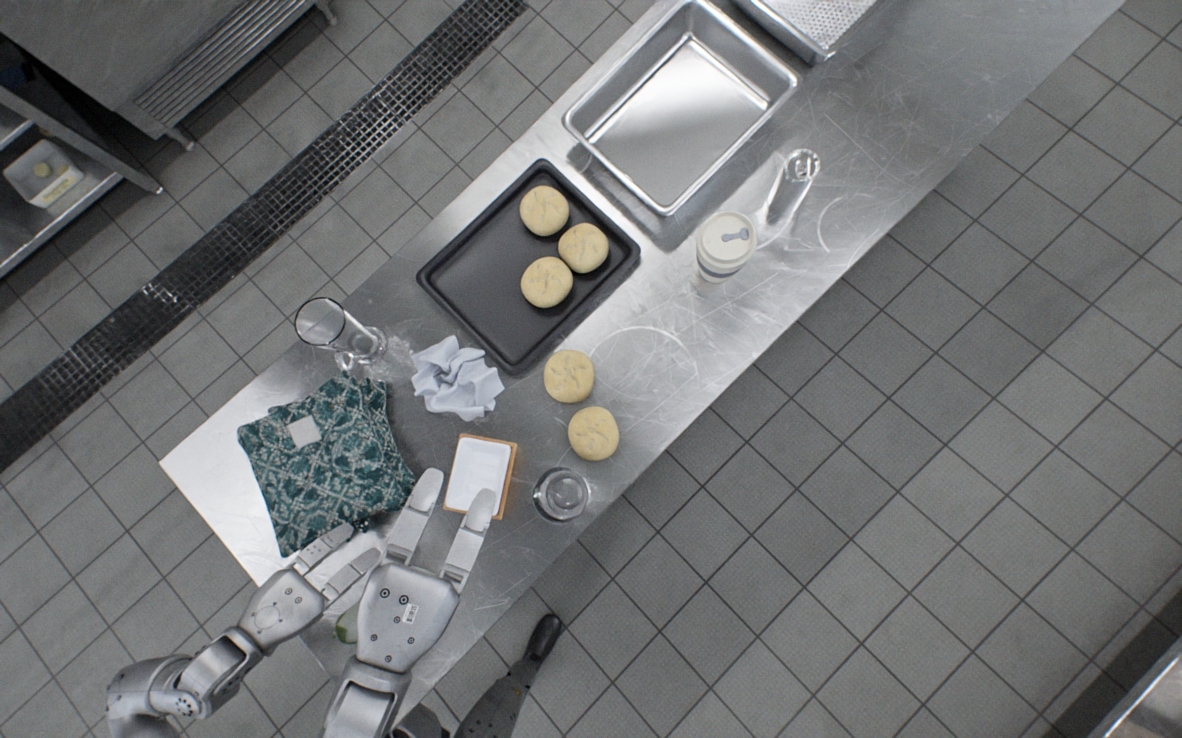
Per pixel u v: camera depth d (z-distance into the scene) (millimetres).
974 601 1668
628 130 1047
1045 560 1673
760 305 971
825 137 1014
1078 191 1849
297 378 1017
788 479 1764
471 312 1010
